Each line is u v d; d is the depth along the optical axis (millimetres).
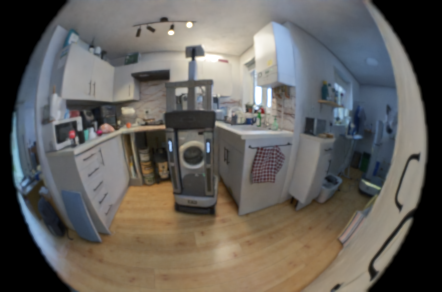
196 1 686
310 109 1197
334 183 1290
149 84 1853
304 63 1033
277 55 938
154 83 1875
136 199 1388
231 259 746
